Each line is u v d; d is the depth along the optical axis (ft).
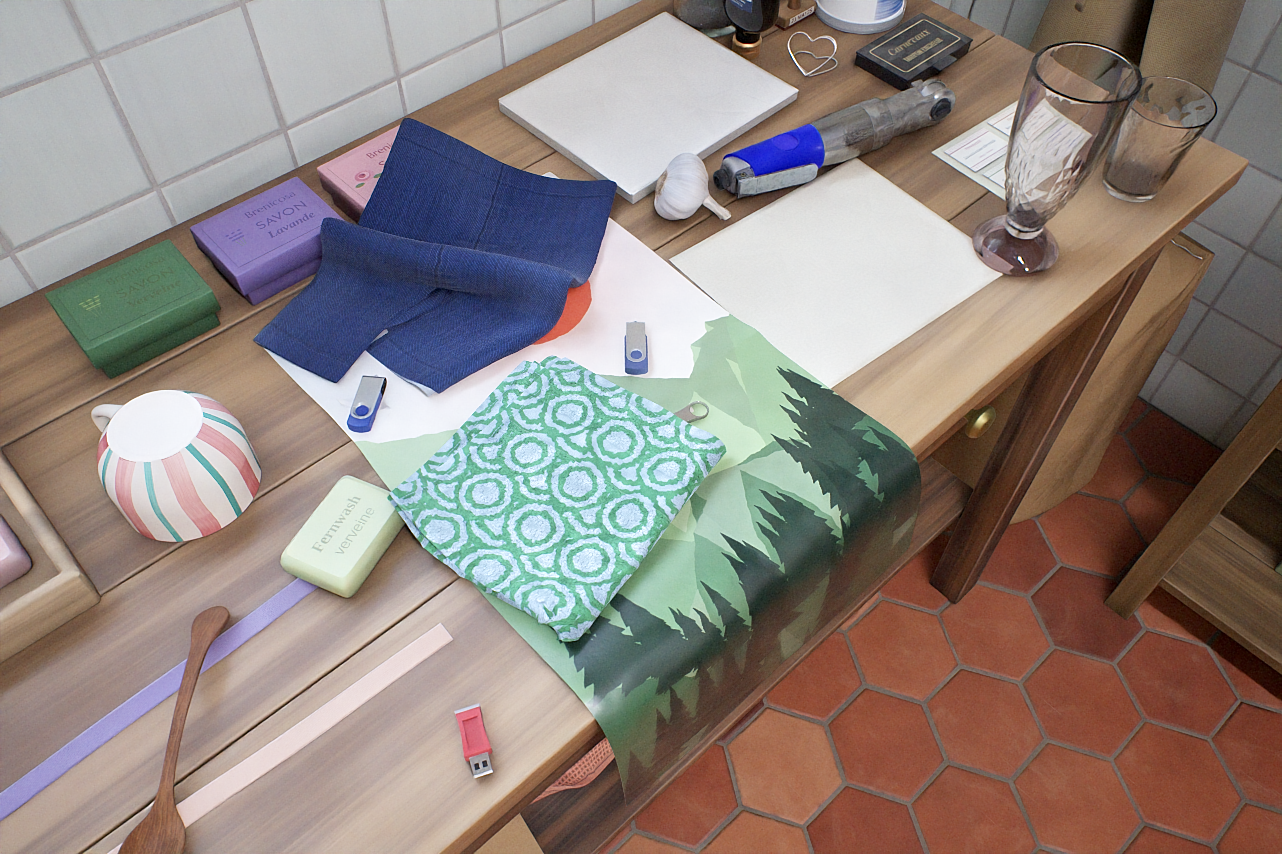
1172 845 4.864
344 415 2.695
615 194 3.250
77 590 2.295
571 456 2.551
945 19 3.865
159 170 3.056
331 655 2.294
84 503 2.529
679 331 2.895
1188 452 6.242
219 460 2.384
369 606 2.368
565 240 3.089
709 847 4.821
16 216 2.856
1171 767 5.084
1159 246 3.227
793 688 5.297
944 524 5.063
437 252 2.779
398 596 2.384
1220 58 4.871
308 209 2.978
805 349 2.861
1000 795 4.987
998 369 2.825
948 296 2.991
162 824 2.059
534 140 3.409
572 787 3.892
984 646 5.455
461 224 3.098
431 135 3.071
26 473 2.581
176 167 3.087
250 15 2.964
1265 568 5.239
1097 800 4.981
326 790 2.116
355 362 2.810
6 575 2.331
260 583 2.401
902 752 5.105
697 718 2.468
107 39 2.738
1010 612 5.579
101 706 2.221
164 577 2.409
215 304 2.815
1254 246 5.417
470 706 2.198
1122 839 4.875
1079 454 5.501
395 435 2.661
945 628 5.518
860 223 3.178
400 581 2.408
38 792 2.110
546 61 3.680
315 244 2.933
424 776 2.134
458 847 2.101
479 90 3.571
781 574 2.451
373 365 2.804
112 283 2.787
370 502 2.444
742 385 2.776
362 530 2.396
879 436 2.660
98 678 2.259
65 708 2.218
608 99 3.482
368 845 2.052
